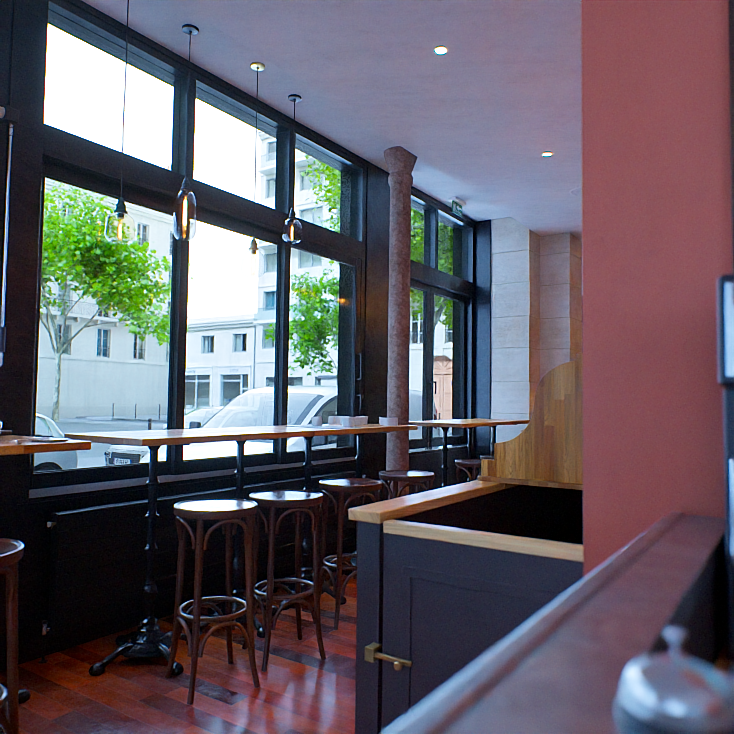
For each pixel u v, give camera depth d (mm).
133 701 2811
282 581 3512
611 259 1517
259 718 2677
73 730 2560
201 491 4157
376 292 5904
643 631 673
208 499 3215
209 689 2937
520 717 486
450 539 1870
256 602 3439
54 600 3252
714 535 1175
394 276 5483
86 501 3493
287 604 3208
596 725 475
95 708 2743
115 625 3625
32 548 3245
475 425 5757
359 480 4083
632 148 1503
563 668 577
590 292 1540
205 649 3405
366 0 3193
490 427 7515
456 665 1846
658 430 1442
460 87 4064
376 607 2028
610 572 892
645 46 1498
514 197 6229
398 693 1946
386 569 1992
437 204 6946
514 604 1760
